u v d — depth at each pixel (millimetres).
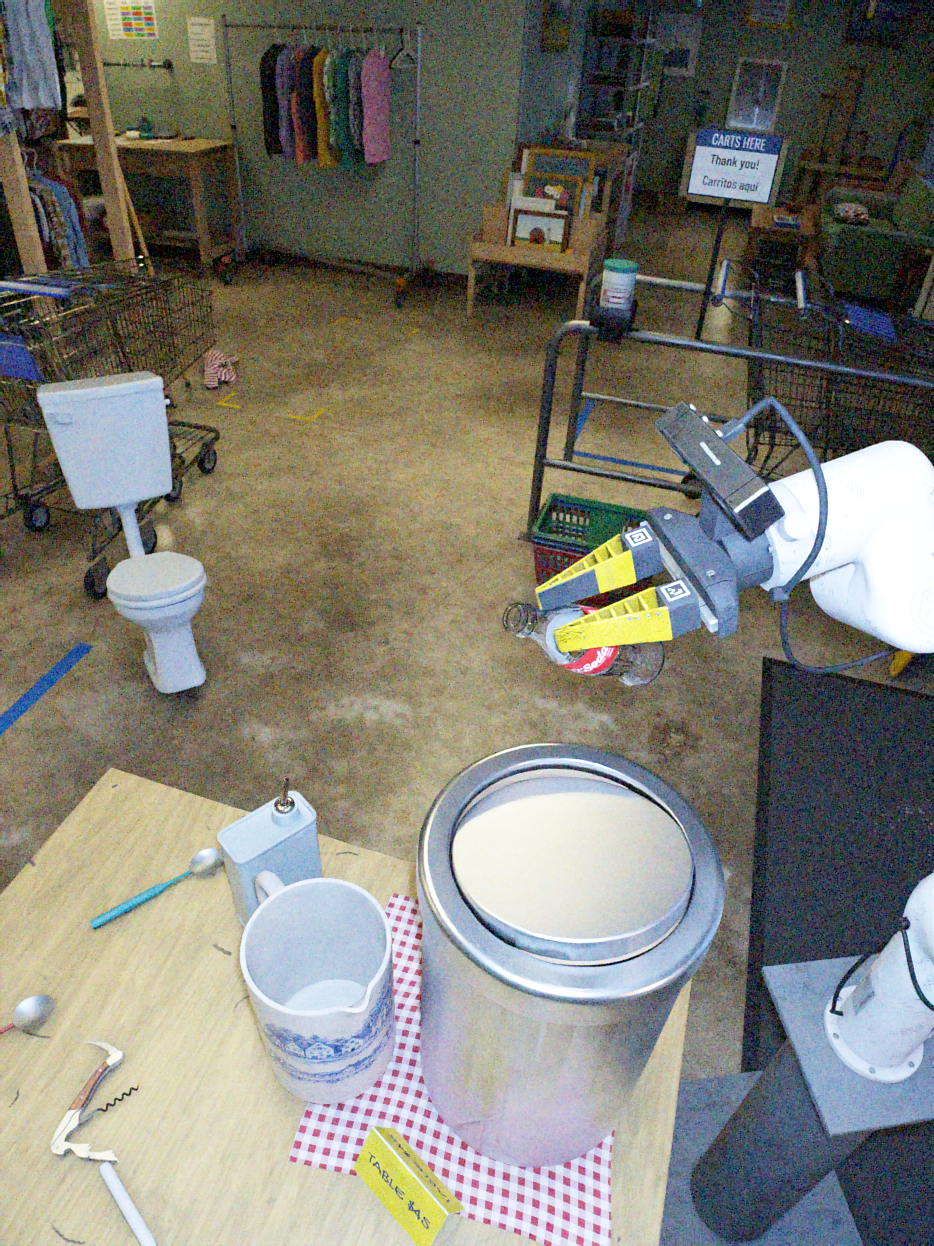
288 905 844
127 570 2297
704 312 2499
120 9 5447
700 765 2292
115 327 2522
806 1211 1405
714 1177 1321
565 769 767
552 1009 587
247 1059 898
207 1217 772
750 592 2984
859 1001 957
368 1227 774
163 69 5616
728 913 1916
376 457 3697
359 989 963
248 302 5443
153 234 5999
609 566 596
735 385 4637
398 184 5618
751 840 2090
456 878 650
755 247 6931
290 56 4925
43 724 2295
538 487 3042
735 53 8124
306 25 4852
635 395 4433
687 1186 1436
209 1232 762
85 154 5592
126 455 2381
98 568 2702
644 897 623
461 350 4861
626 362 4839
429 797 2159
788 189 8716
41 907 1032
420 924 1044
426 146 5410
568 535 3037
